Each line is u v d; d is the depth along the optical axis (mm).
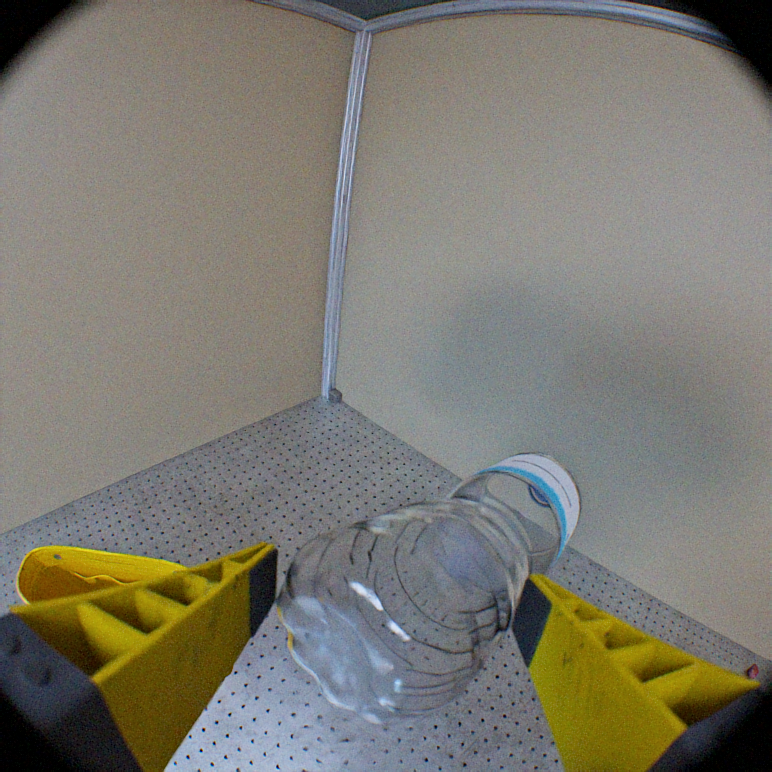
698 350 375
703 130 243
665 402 435
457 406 737
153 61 309
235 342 734
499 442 690
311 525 637
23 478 431
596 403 525
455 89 481
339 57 535
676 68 215
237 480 703
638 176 353
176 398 675
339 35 497
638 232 389
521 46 363
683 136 272
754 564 323
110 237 435
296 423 897
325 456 808
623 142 345
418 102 540
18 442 410
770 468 302
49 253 359
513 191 503
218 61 388
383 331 815
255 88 471
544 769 248
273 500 675
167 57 321
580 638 50
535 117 419
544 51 344
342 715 342
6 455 391
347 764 274
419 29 453
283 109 537
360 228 759
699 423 397
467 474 775
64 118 260
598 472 552
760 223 236
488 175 520
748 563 334
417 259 686
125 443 612
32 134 231
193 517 602
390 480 767
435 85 501
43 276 366
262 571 78
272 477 728
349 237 791
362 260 787
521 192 494
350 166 699
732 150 222
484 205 548
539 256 517
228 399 784
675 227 344
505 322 602
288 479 730
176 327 611
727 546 372
